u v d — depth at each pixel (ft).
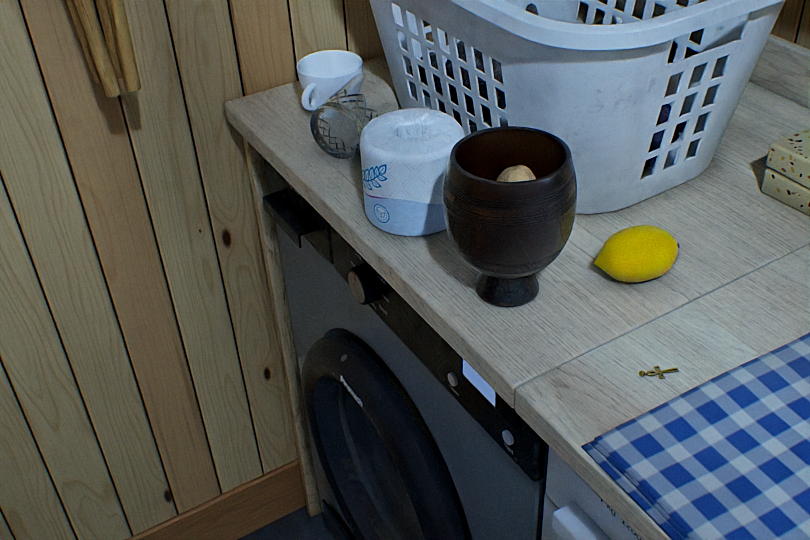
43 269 4.326
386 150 3.175
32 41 3.781
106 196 4.306
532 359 2.793
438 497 3.774
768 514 2.279
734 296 2.991
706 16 2.838
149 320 4.798
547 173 2.953
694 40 4.426
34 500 5.002
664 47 2.914
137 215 4.444
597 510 2.769
